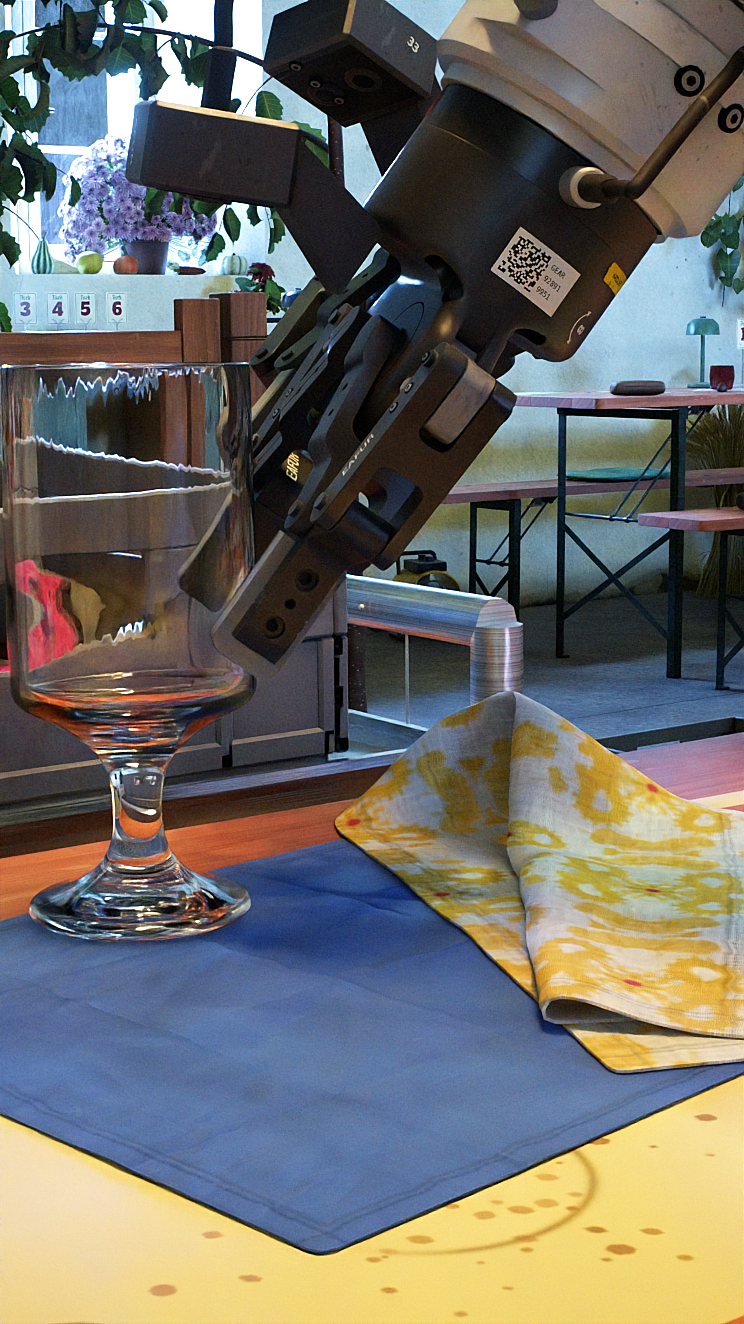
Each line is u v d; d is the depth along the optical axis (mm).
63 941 593
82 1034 514
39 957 579
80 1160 438
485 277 564
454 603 906
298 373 659
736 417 7195
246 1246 396
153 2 2984
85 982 555
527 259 565
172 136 552
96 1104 468
